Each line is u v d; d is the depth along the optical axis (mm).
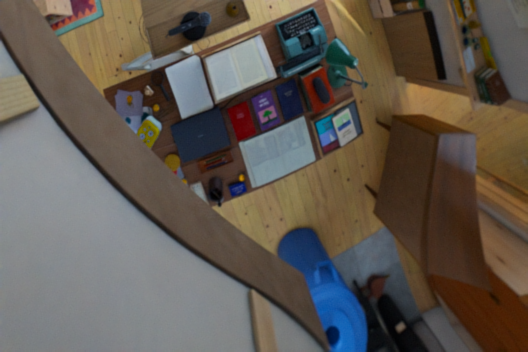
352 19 2107
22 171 208
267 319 298
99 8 2122
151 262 261
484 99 1035
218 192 1191
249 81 1210
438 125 1394
